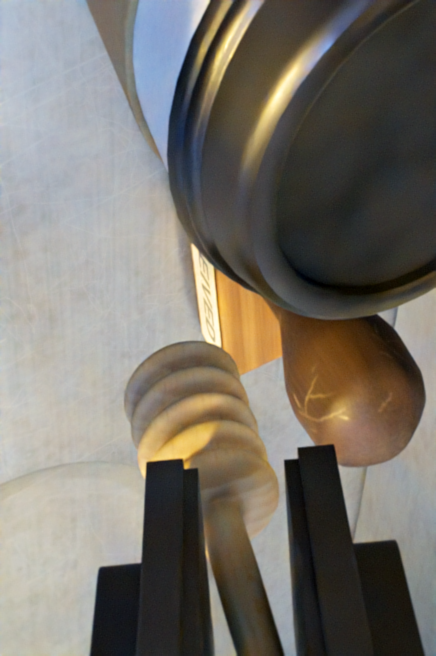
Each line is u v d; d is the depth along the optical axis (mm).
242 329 300
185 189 157
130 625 143
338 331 258
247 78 142
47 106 259
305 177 153
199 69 147
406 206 166
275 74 139
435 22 145
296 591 148
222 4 143
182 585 137
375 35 142
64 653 396
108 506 358
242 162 145
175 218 297
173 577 137
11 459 324
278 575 430
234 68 144
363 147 154
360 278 172
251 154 144
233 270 167
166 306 315
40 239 281
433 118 157
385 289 174
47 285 291
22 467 328
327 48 137
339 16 136
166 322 319
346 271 170
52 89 257
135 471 353
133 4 164
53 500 344
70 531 357
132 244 296
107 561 375
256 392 357
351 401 250
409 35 144
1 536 343
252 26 142
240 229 152
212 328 306
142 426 185
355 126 151
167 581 137
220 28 144
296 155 149
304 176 152
